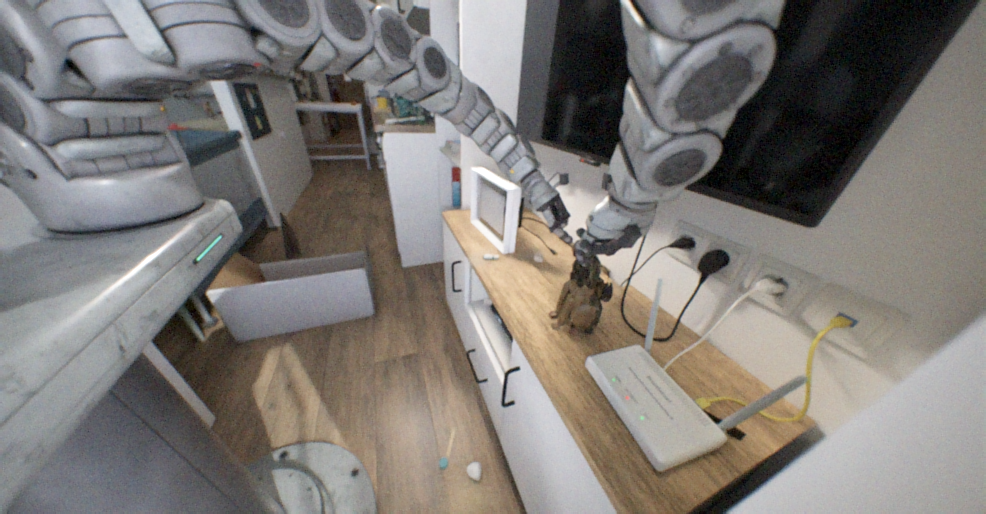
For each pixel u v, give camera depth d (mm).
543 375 501
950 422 98
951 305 329
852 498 123
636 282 758
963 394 94
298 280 1237
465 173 1159
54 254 323
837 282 411
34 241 345
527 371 561
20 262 306
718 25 164
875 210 370
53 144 326
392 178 1598
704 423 408
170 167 419
